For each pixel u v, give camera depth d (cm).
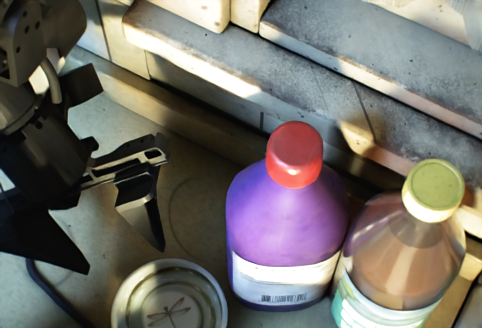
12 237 69.5
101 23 78.1
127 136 86.5
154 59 78.8
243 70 66.0
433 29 64.8
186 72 75.7
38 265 81.4
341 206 64.0
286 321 79.3
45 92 65.1
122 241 82.3
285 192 59.7
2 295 80.4
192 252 81.8
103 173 67.9
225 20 66.0
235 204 64.3
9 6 56.2
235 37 67.1
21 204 69.6
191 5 65.2
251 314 79.5
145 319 78.5
